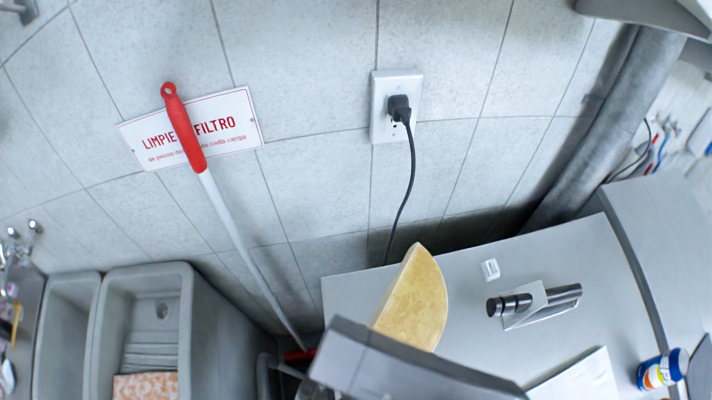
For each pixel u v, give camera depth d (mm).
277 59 337
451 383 126
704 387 237
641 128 568
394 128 440
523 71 404
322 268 830
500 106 461
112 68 267
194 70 316
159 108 341
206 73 325
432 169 569
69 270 606
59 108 267
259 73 347
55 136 296
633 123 379
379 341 141
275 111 400
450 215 728
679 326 353
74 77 247
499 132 514
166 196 480
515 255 487
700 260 433
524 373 372
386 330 262
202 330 622
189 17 261
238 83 350
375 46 350
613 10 232
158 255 630
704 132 560
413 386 127
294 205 579
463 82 412
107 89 287
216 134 401
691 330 337
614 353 362
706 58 233
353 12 307
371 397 129
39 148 293
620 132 409
